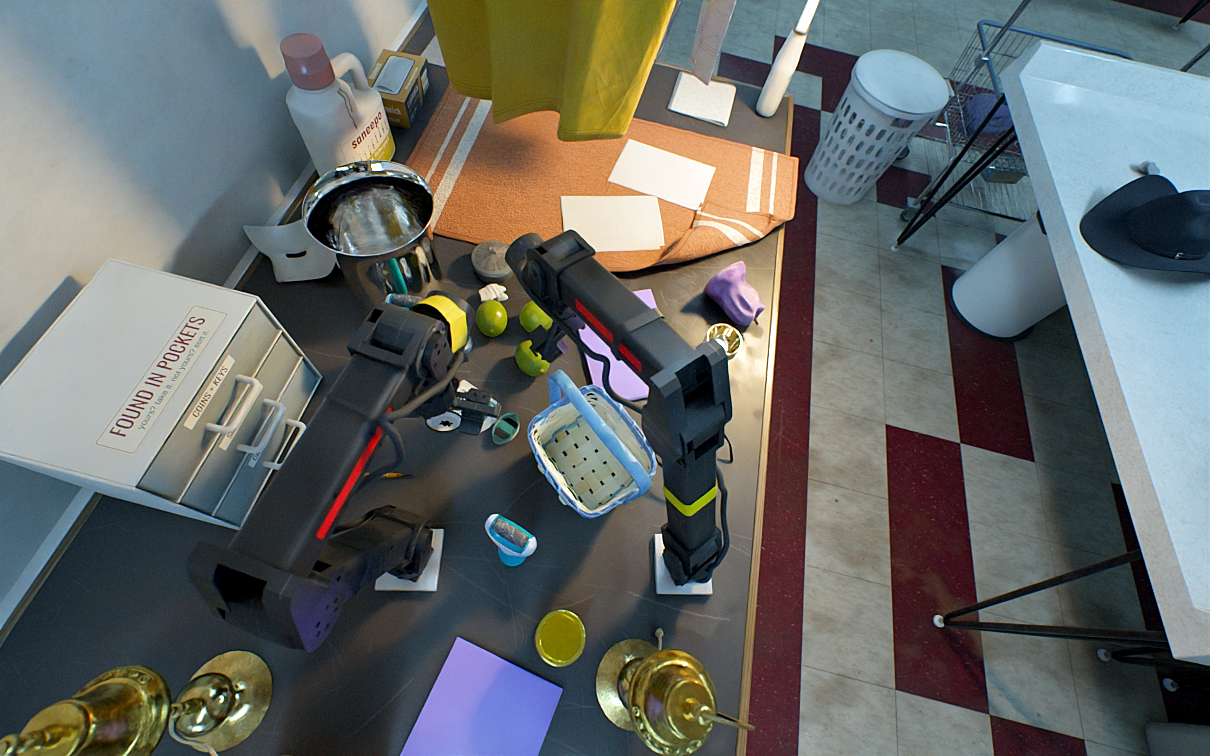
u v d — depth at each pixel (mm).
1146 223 1364
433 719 715
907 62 2221
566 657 704
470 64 838
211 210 918
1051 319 2402
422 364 516
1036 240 1977
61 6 624
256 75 941
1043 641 1754
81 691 523
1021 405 2171
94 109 688
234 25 869
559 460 901
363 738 705
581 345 605
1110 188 1533
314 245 1039
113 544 776
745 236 1149
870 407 2087
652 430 562
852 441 2011
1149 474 1113
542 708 734
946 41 3375
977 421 2113
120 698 507
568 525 860
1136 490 1130
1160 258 1365
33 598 736
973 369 2227
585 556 841
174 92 794
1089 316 1321
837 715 1589
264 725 700
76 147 678
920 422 2082
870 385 2134
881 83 2132
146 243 810
